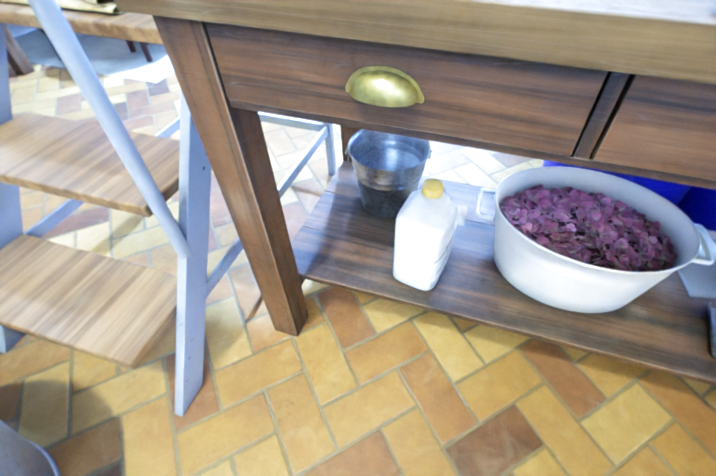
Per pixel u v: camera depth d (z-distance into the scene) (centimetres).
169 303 85.3
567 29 34.7
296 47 46.7
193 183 78.1
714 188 44.2
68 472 84.1
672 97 38.5
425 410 93.7
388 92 44.8
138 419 91.7
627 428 91.3
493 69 41.8
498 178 158.6
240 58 50.1
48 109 195.5
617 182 95.0
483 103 44.8
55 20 47.7
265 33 46.6
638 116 40.8
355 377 99.4
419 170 101.3
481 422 92.0
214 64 51.7
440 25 37.6
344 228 109.3
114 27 68.0
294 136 179.5
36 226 104.1
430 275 89.2
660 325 88.3
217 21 44.3
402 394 96.3
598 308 87.9
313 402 94.8
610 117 42.9
